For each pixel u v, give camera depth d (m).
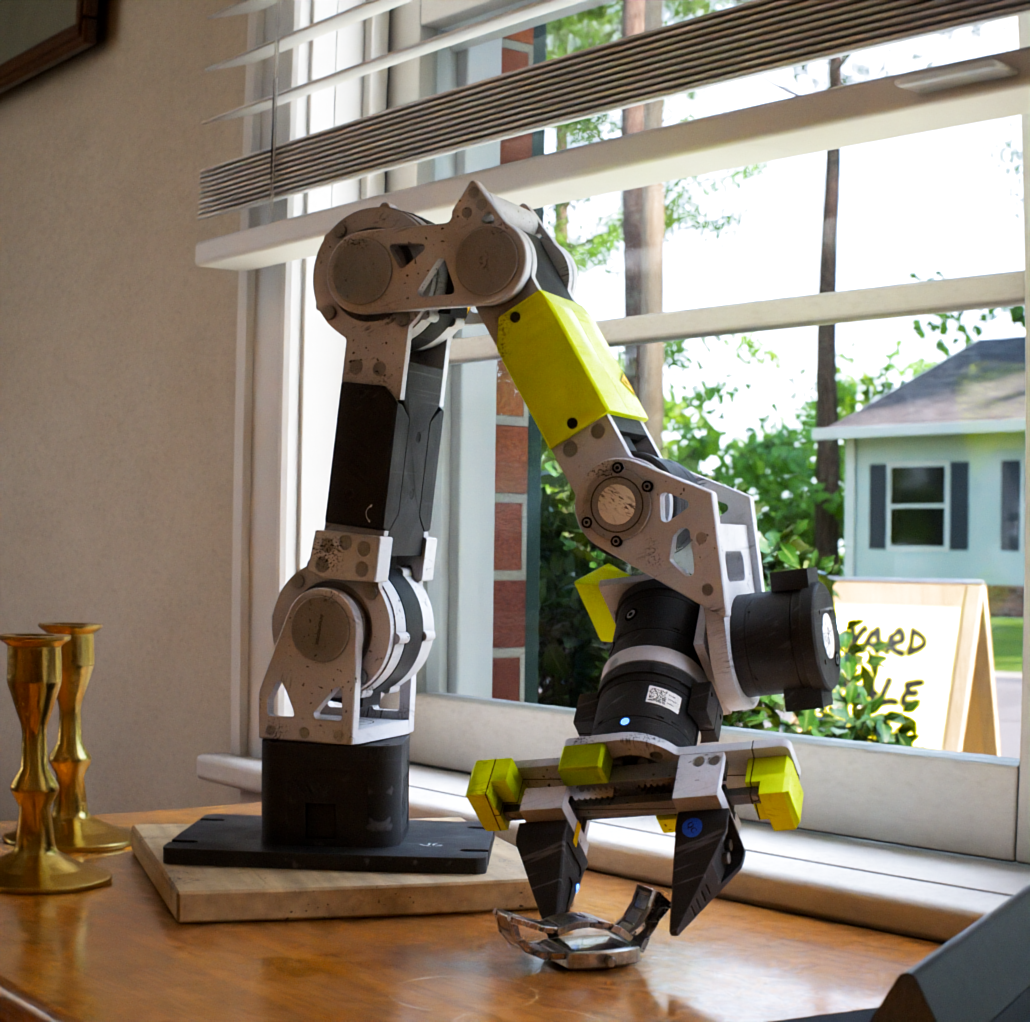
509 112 1.090
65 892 0.949
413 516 1.011
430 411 1.014
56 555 1.764
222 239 1.360
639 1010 0.735
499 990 0.767
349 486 0.985
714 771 0.845
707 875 0.824
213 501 1.515
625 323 1.233
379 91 1.439
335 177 1.280
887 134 0.903
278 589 1.403
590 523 0.918
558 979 0.789
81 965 0.786
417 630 1.005
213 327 1.522
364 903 0.914
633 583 0.957
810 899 0.928
